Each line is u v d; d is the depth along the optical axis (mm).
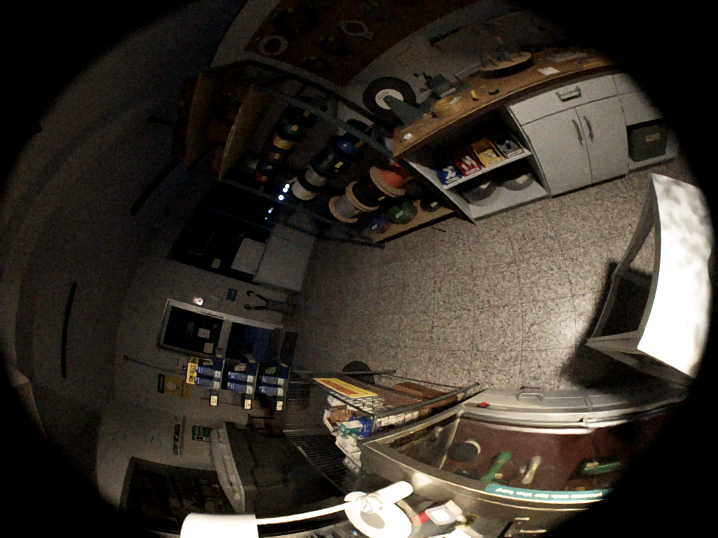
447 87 565
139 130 767
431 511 86
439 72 580
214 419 2219
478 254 1202
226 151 941
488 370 860
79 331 777
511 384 715
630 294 339
